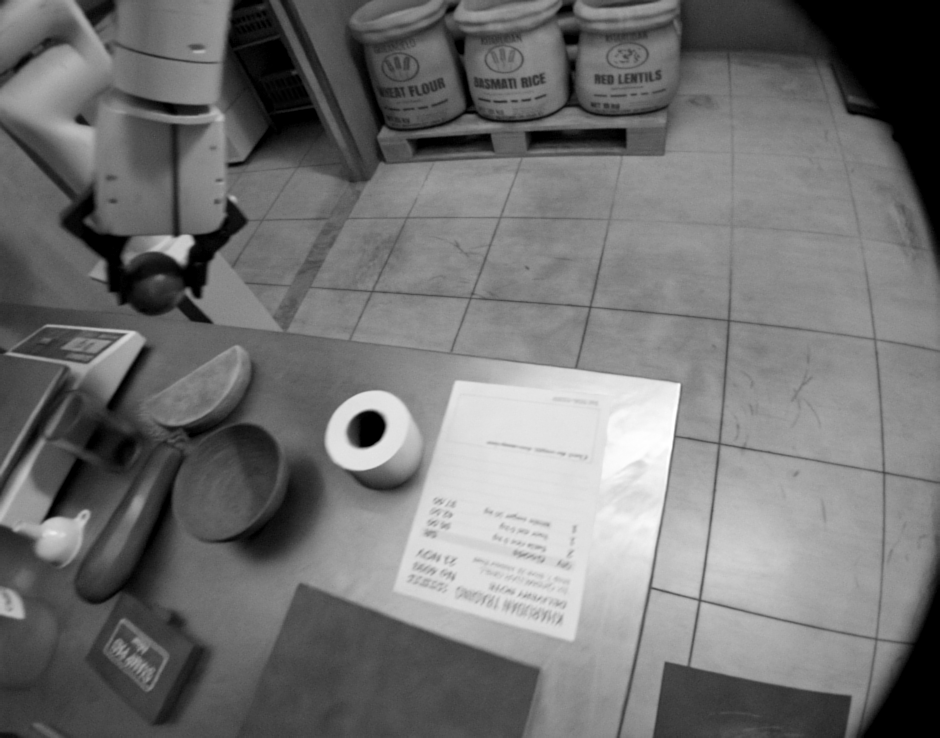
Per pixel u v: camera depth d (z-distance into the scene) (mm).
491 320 1635
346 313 1873
